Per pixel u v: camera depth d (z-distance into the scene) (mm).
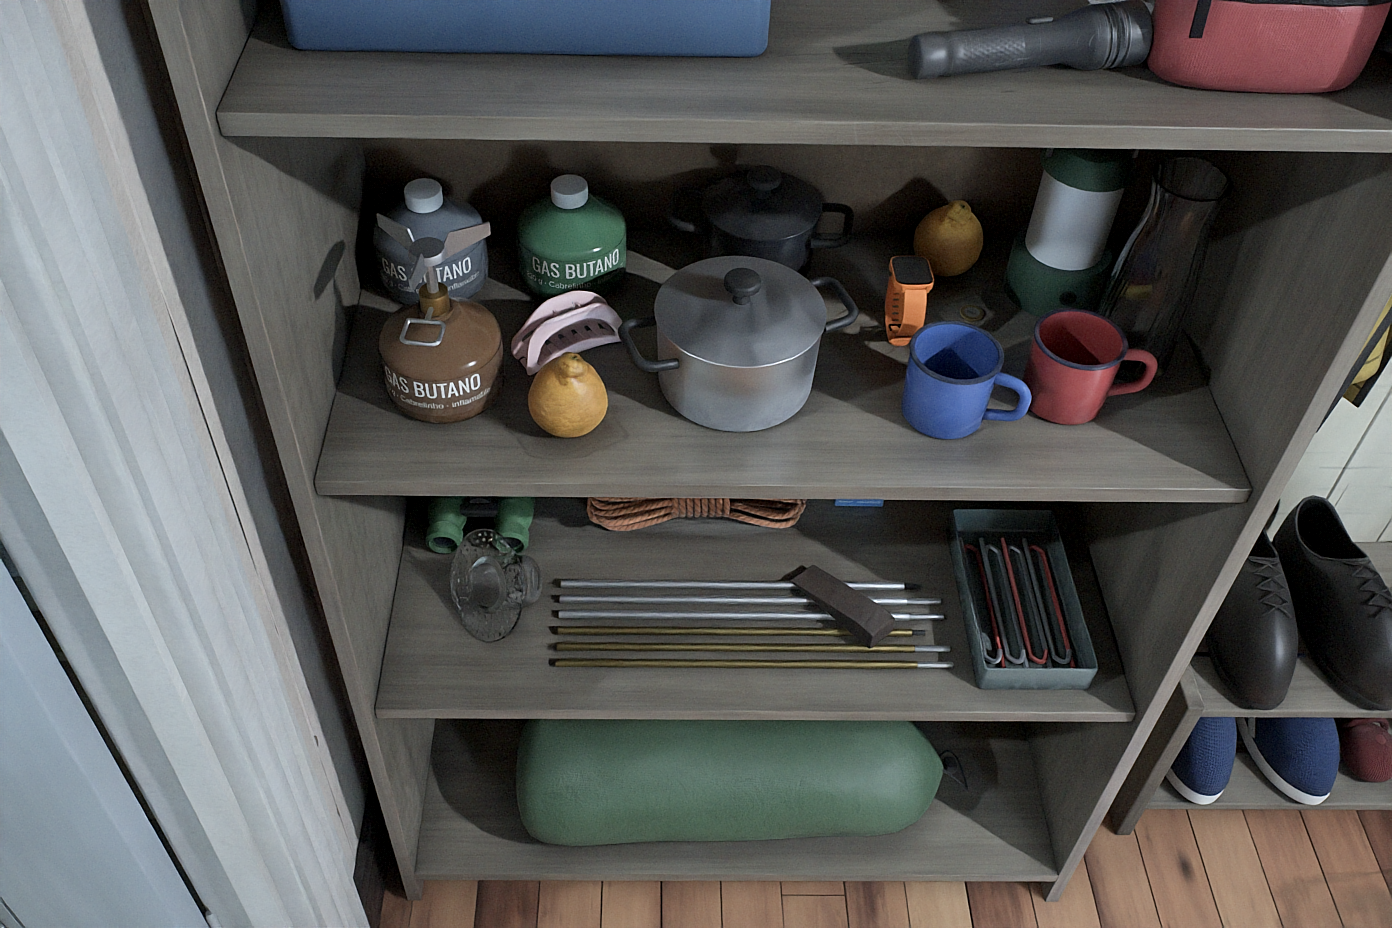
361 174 1283
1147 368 1152
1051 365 1131
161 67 933
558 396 1101
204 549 989
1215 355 1202
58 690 1012
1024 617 1465
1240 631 1544
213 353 1050
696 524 1554
